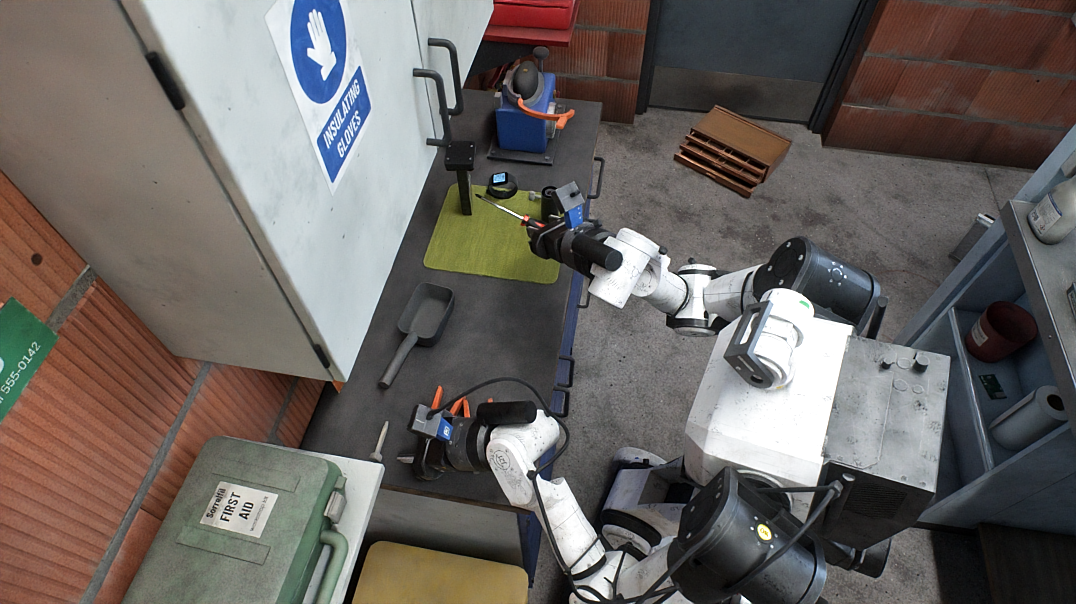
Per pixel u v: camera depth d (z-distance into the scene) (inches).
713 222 105.19
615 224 105.25
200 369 33.22
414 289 54.00
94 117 17.65
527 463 36.04
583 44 107.31
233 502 30.17
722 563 27.65
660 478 53.29
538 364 49.54
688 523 29.73
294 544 29.05
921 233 103.17
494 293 53.62
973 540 74.56
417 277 54.75
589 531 37.29
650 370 89.08
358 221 28.48
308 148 23.02
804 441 29.99
